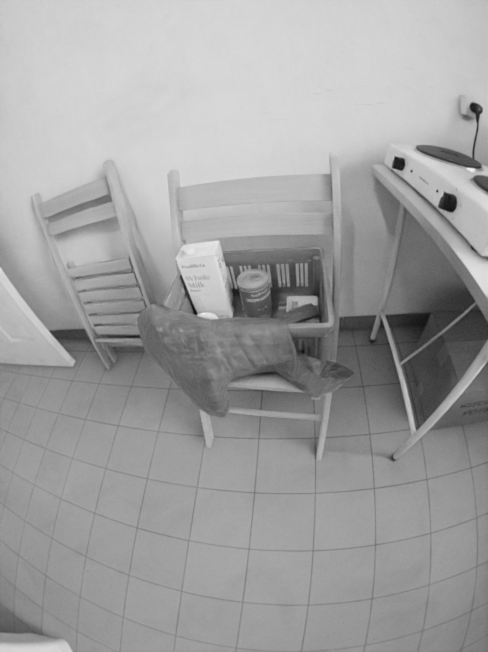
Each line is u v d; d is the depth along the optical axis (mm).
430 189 393
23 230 905
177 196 627
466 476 599
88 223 810
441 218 377
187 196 622
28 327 1068
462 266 291
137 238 926
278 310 673
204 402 533
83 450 952
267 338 454
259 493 765
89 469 888
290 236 868
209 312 675
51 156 672
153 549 654
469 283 278
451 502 560
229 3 336
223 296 630
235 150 673
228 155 686
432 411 738
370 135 579
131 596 514
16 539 618
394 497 648
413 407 846
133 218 864
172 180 599
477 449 646
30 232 914
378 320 978
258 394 1031
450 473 632
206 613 474
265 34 407
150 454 918
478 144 483
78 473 876
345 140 607
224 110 586
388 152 549
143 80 514
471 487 563
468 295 923
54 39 346
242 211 820
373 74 442
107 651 301
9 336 1173
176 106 579
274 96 544
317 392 497
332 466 781
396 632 285
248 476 813
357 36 366
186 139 655
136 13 341
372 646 271
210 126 623
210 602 506
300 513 693
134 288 951
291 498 734
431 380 771
